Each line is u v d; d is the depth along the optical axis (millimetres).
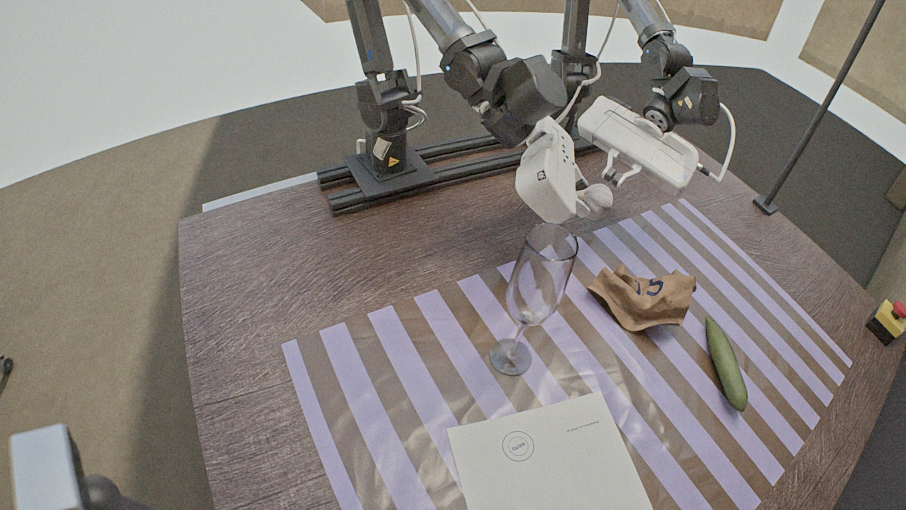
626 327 587
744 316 625
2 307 1174
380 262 634
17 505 89
